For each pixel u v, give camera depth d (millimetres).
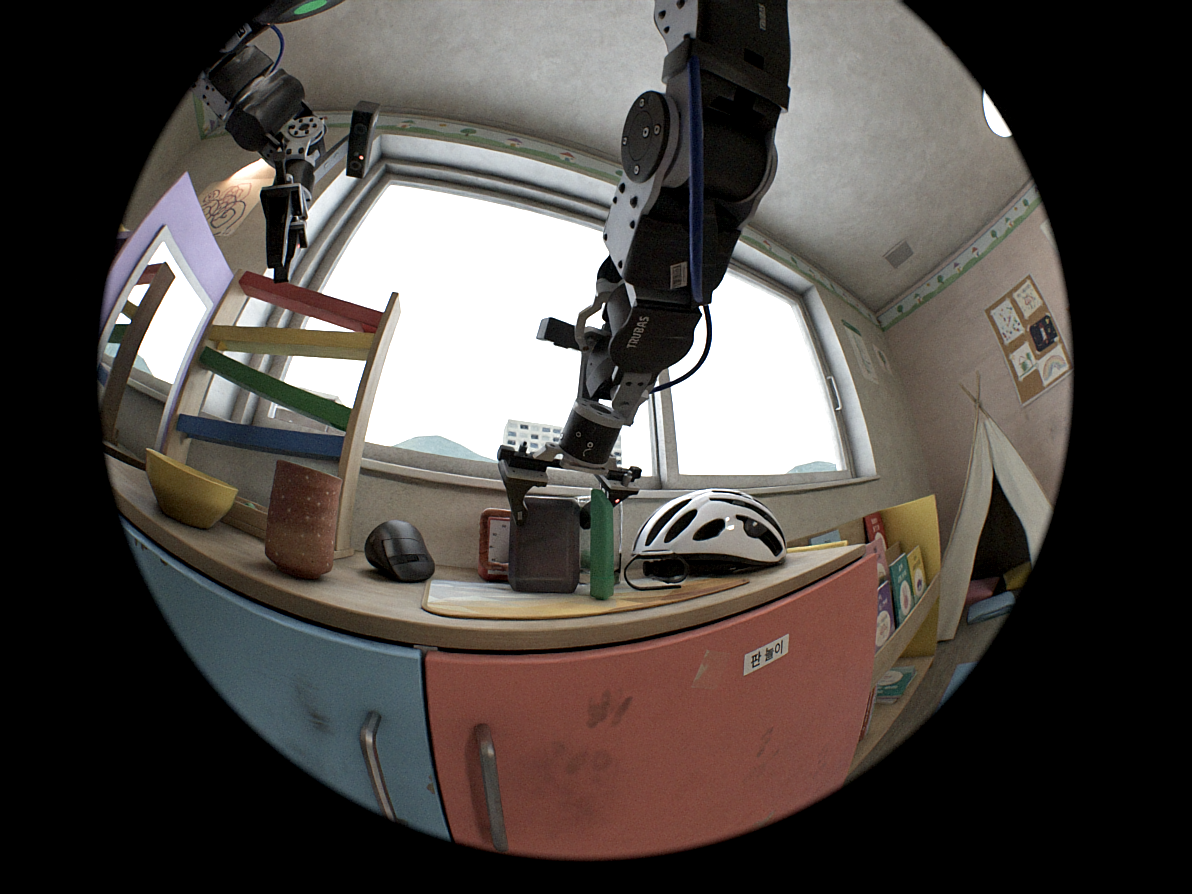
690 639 199
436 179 1129
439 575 367
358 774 60
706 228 179
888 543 889
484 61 887
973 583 657
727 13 84
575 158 1244
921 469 1471
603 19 748
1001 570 579
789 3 522
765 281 1643
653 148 141
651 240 180
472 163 1120
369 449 661
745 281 1667
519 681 150
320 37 547
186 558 88
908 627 417
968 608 556
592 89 1036
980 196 862
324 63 674
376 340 440
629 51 872
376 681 115
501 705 136
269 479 407
